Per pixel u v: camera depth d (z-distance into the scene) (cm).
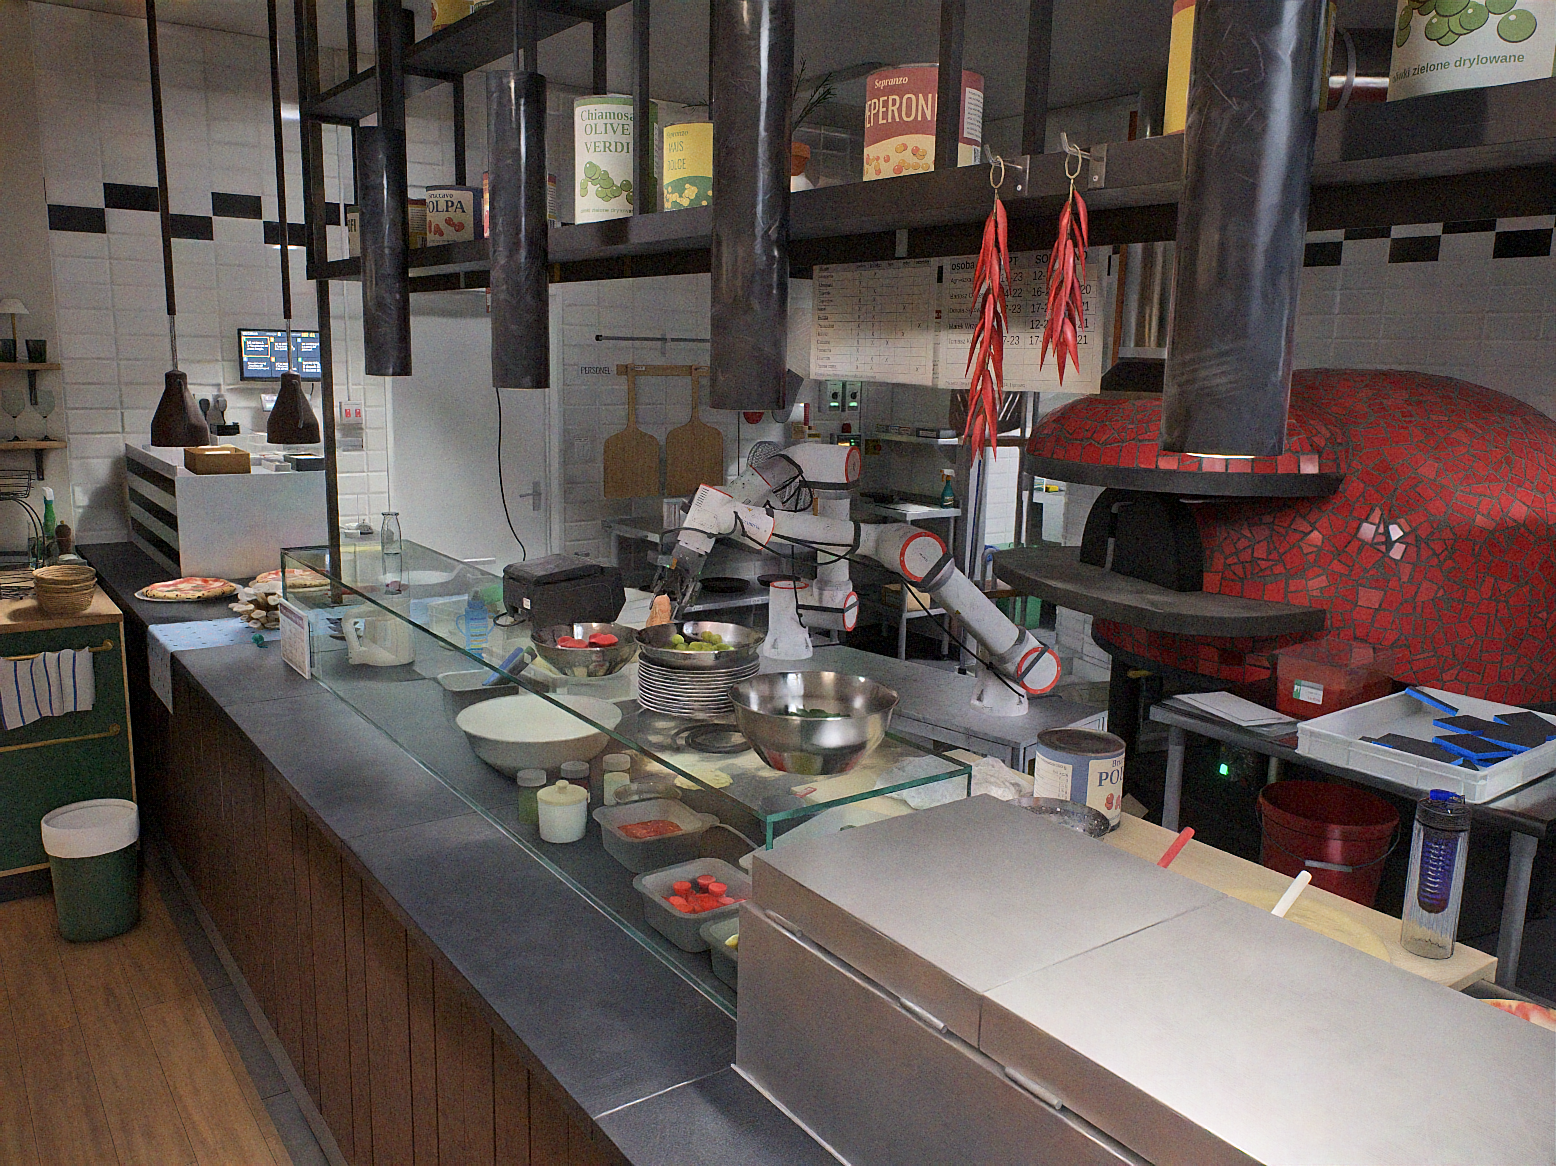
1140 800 500.9
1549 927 396.2
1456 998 114.3
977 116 160.4
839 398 713.2
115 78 487.3
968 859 143.0
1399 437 349.9
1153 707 318.8
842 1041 130.2
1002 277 167.4
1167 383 102.5
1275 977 117.3
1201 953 121.7
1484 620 339.4
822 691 178.5
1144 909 131.1
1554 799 256.2
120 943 364.5
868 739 160.9
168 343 513.5
